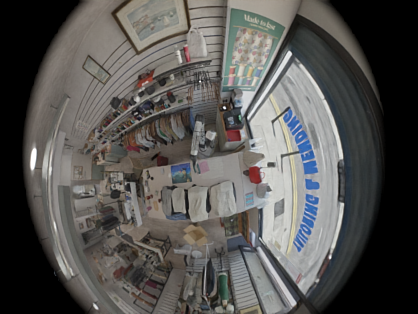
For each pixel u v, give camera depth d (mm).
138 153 2676
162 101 1234
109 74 407
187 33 394
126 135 1547
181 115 1590
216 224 2081
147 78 695
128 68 525
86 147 1095
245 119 2032
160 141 1969
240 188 1441
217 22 335
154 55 552
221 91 1257
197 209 1281
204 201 1302
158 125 1519
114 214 1934
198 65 696
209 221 2116
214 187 1397
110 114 890
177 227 2143
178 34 408
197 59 644
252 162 1276
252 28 298
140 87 759
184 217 1343
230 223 1604
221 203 1287
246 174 1386
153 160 2563
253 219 1443
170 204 1311
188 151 2500
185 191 1454
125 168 2648
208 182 1514
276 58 515
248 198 1415
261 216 1558
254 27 281
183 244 2016
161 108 1254
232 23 297
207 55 649
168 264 1833
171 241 2054
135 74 653
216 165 1549
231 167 1520
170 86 905
